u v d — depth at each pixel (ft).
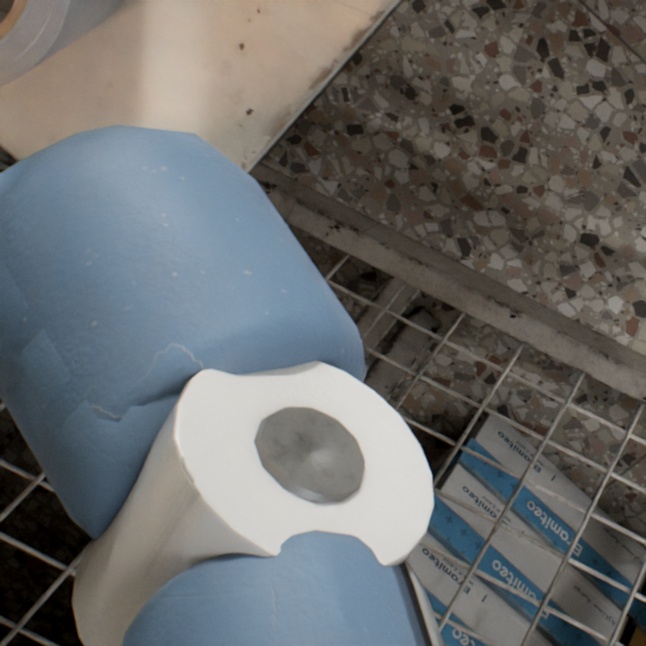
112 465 0.349
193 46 1.930
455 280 4.433
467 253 4.959
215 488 0.331
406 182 4.914
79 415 0.354
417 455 0.363
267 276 0.366
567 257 4.872
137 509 0.344
